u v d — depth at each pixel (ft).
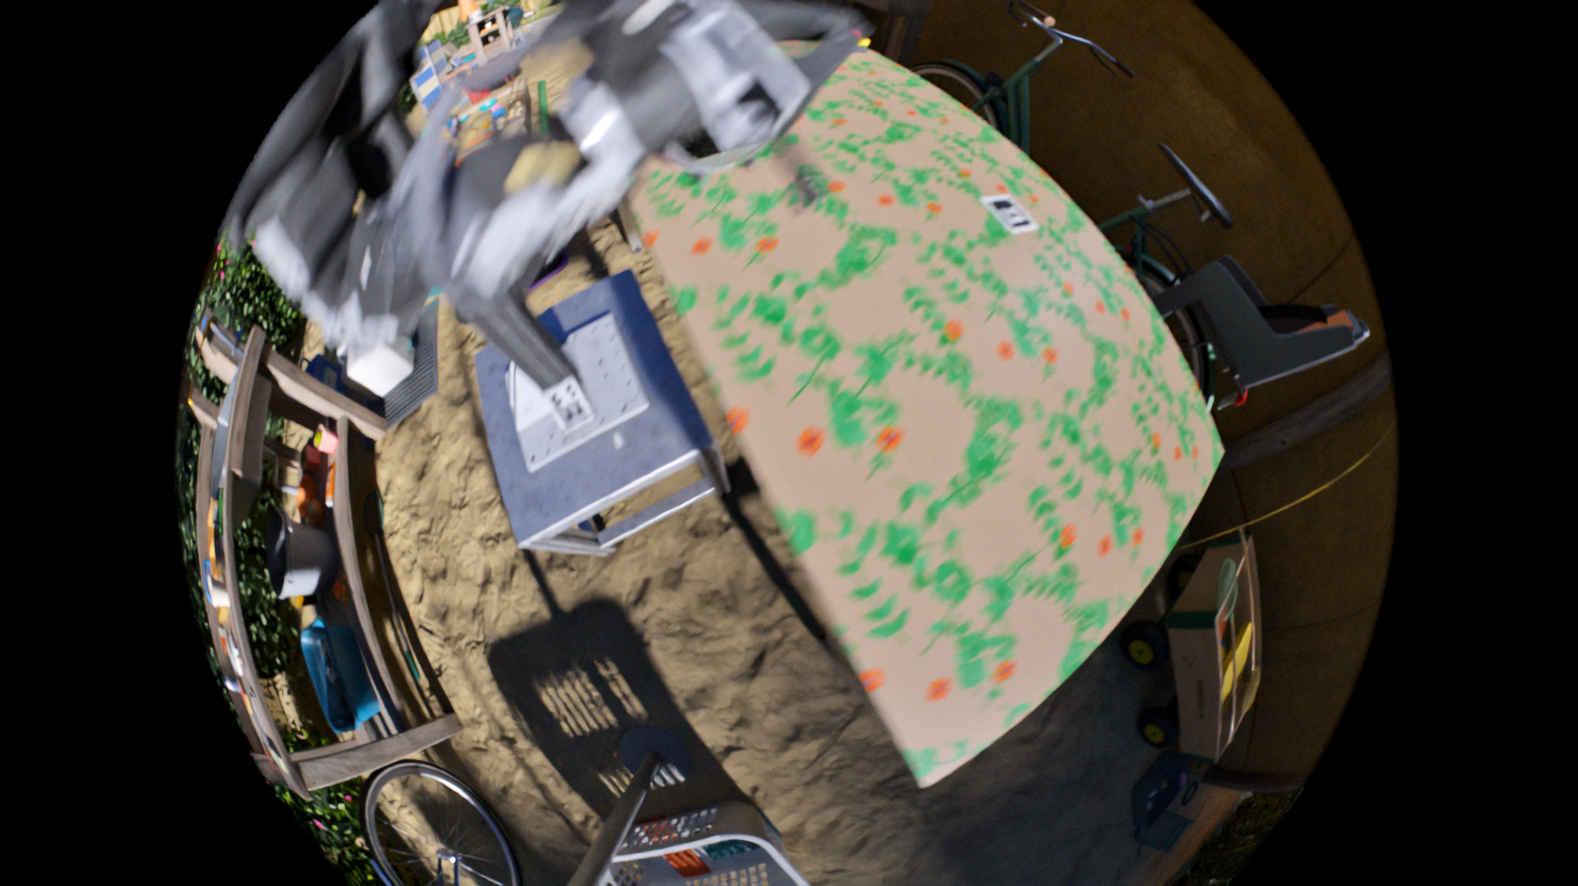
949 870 2.610
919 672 1.120
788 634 3.367
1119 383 1.505
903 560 1.213
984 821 2.837
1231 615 1.969
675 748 2.954
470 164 0.286
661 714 3.063
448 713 2.692
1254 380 1.413
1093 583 1.234
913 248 1.564
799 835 2.776
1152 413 1.490
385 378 3.330
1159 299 2.106
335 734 1.914
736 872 2.450
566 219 0.414
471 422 3.594
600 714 2.993
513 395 1.985
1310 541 1.486
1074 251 1.740
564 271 4.188
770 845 2.045
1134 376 1.535
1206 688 2.000
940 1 2.878
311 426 2.590
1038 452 1.354
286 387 1.561
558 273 4.175
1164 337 1.677
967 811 2.890
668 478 3.644
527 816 2.464
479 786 2.463
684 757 2.936
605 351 2.216
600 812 2.652
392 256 0.308
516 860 1.990
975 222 1.675
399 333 0.524
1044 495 1.310
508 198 0.327
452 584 3.125
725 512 3.614
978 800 2.932
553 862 2.286
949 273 1.544
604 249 4.301
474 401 3.659
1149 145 2.184
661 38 0.206
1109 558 1.266
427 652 2.852
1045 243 1.713
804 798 2.918
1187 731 2.172
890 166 1.741
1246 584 2.322
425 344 3.786
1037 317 1.538
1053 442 1.373
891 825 2.839
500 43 4.852
